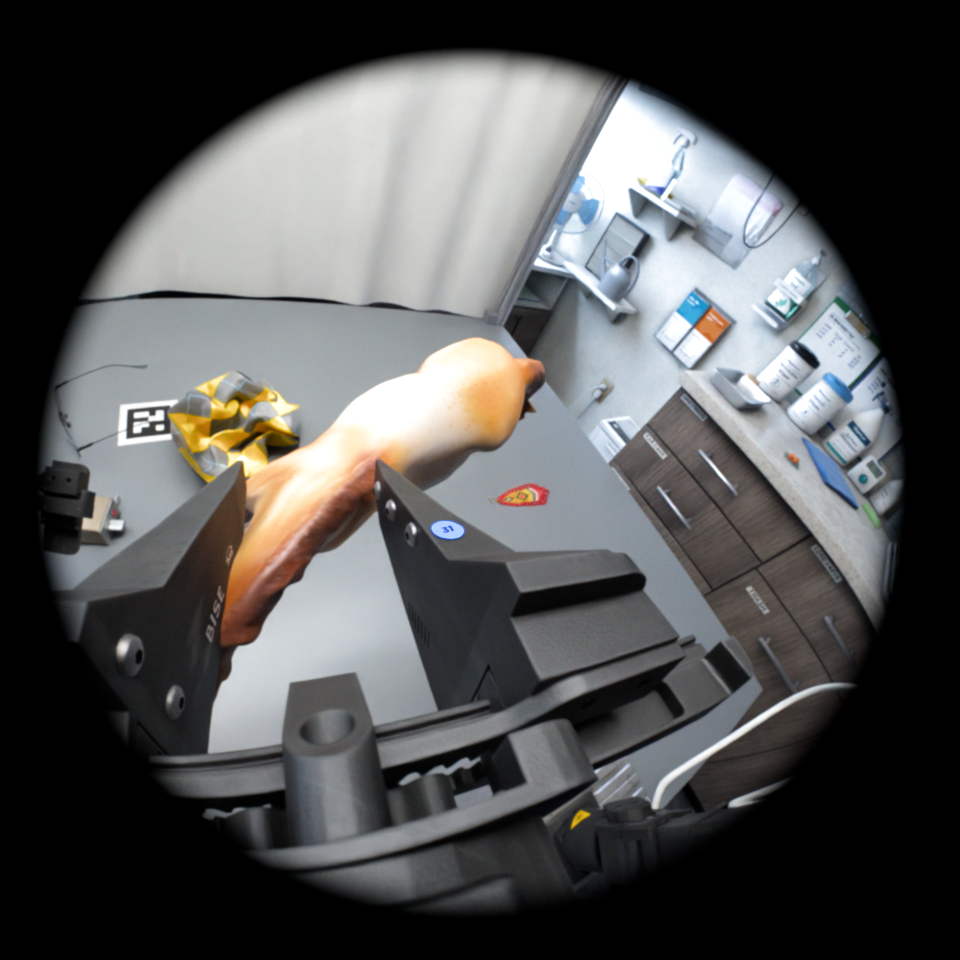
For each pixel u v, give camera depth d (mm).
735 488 841
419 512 94
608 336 1714
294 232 655
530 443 745
